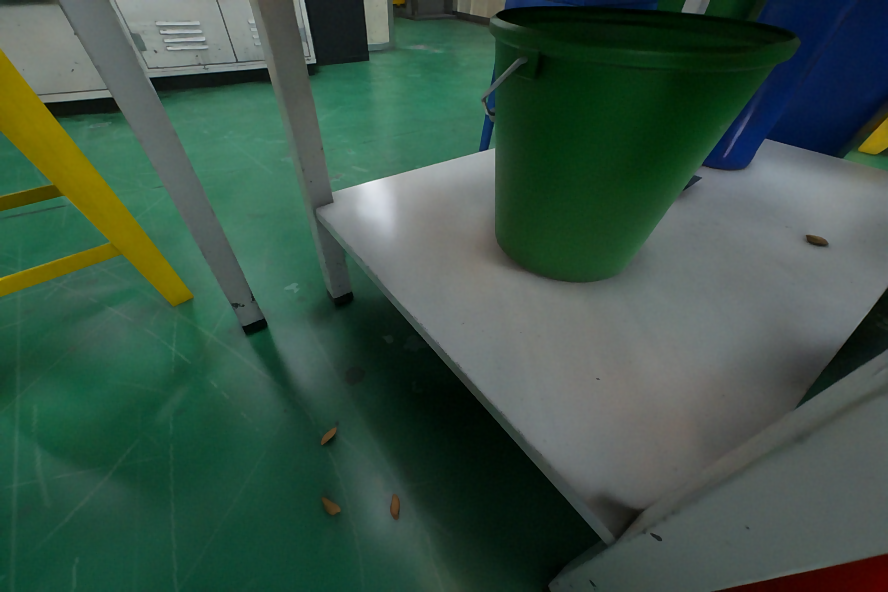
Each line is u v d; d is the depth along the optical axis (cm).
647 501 28.0
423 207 58.5
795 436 13.2
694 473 29.7
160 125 42.2
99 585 40.6
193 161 117.8
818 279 48.8
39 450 50.7
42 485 47.6
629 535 24.0
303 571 41.9
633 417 33.1
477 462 51.6
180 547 43.1
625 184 34.8
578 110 31.0
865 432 11.5
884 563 26.6
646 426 32.5
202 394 57.6
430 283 45.3
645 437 31.7
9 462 49.5
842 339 41.1
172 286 69.1
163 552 42.8
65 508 45.8
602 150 32.6
